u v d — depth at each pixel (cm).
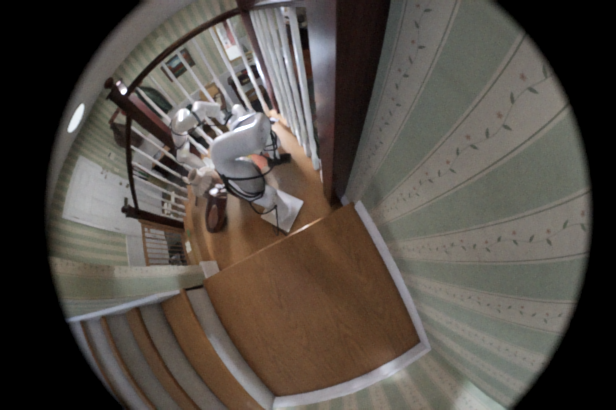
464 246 19.5
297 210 92.2
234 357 53.1
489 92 5.8
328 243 69.9
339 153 41.2
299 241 70.8
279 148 104.4
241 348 59.0
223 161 38.2
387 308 61.3
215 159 36.7
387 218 47.5
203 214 97.4
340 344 58.5
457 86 9.1
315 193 95.4
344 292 64.6
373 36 11.8
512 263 9.3
